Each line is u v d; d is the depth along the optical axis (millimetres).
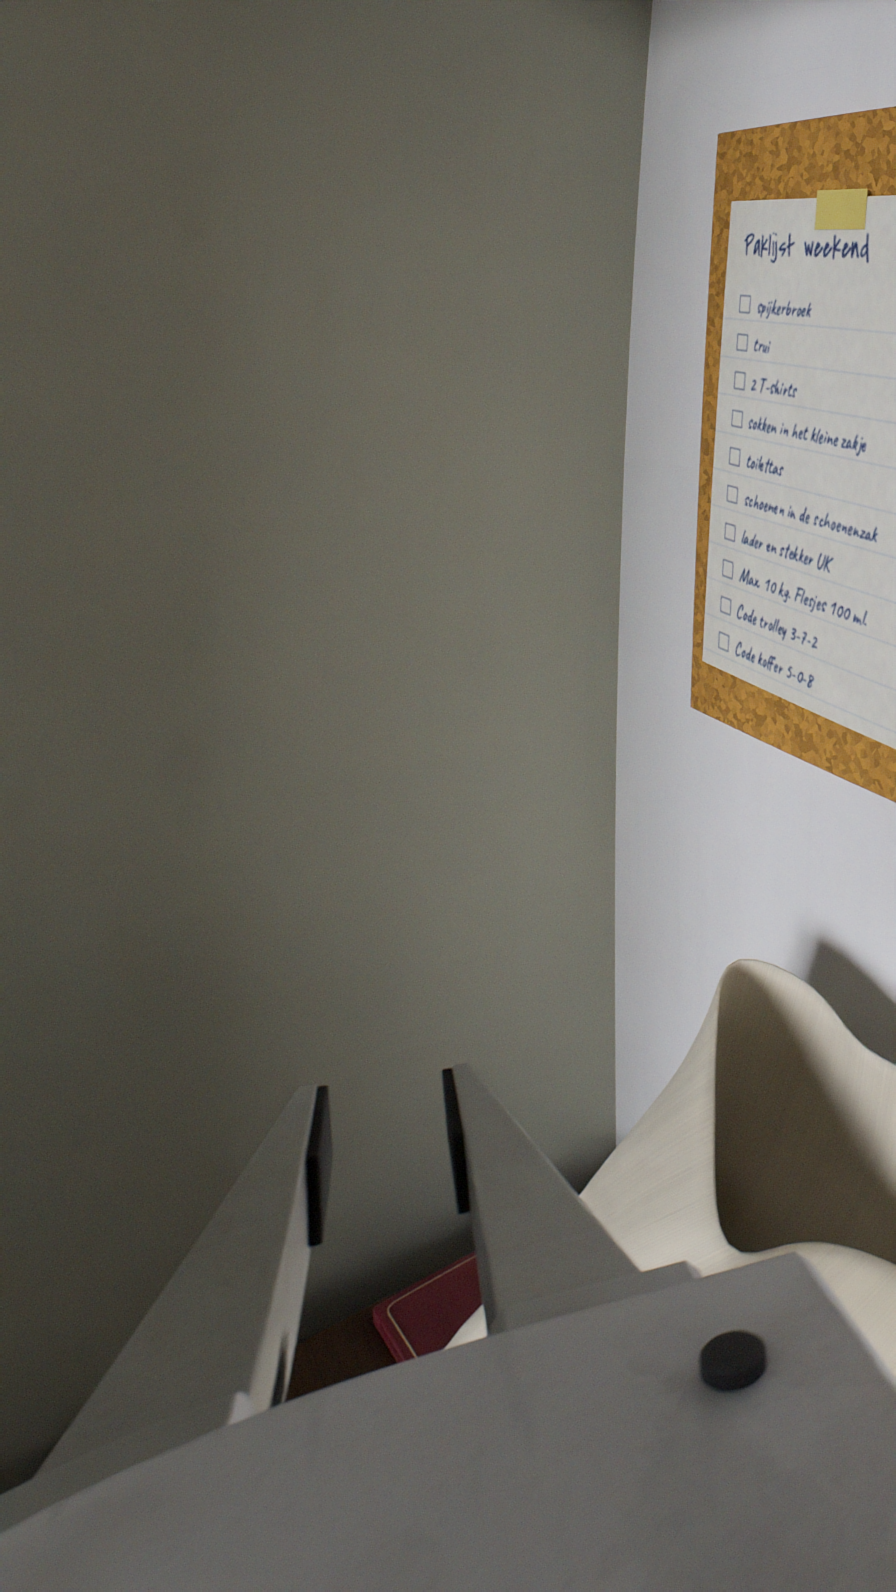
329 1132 178
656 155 577
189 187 436
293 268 469
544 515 560
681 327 556
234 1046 454
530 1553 71
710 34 546
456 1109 174
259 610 464
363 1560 72
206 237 442
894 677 432
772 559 487
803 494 473
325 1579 71
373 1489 77
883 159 448
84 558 413
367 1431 83
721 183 525
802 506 473
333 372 484
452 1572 70
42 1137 402
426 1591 69
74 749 410
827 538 462
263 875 464
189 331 439
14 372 393
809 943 478
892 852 443
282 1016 469
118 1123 421
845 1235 395
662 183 572
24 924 397
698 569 531
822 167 474
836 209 462
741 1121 433
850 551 452
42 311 399
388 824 506
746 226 505
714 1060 371
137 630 428
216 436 449
